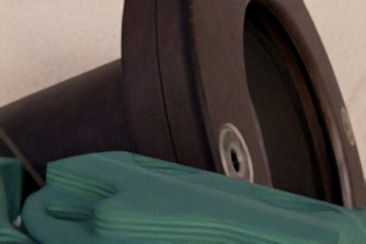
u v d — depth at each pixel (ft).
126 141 0.368
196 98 0.273
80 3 0.667
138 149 0.284
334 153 0.504
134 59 0.294
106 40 0.670
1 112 0.463
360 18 0.671
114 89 0.393
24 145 0.412
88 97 0.403
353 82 0.675
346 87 0.676
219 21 0.317
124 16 0.310
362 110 0.677
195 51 0.279
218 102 0.285
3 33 0.668
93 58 0.671
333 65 0.674
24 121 0.428
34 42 0.669
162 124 0.279
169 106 0.279
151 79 0.286
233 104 0.301
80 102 0.404
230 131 0.288
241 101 0.312
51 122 0.409
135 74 0.291
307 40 0.488
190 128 0.273
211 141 0.269
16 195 0.367
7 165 0.359
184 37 0.283
